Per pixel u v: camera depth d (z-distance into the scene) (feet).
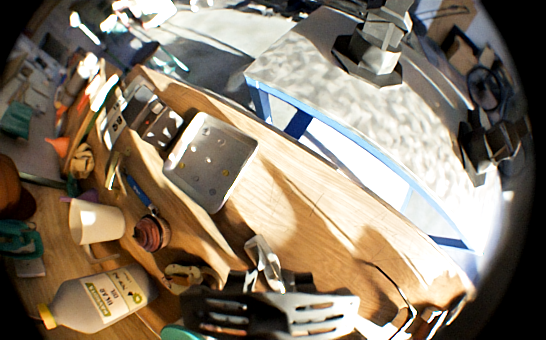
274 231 0.759
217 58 4.741
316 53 1.098
